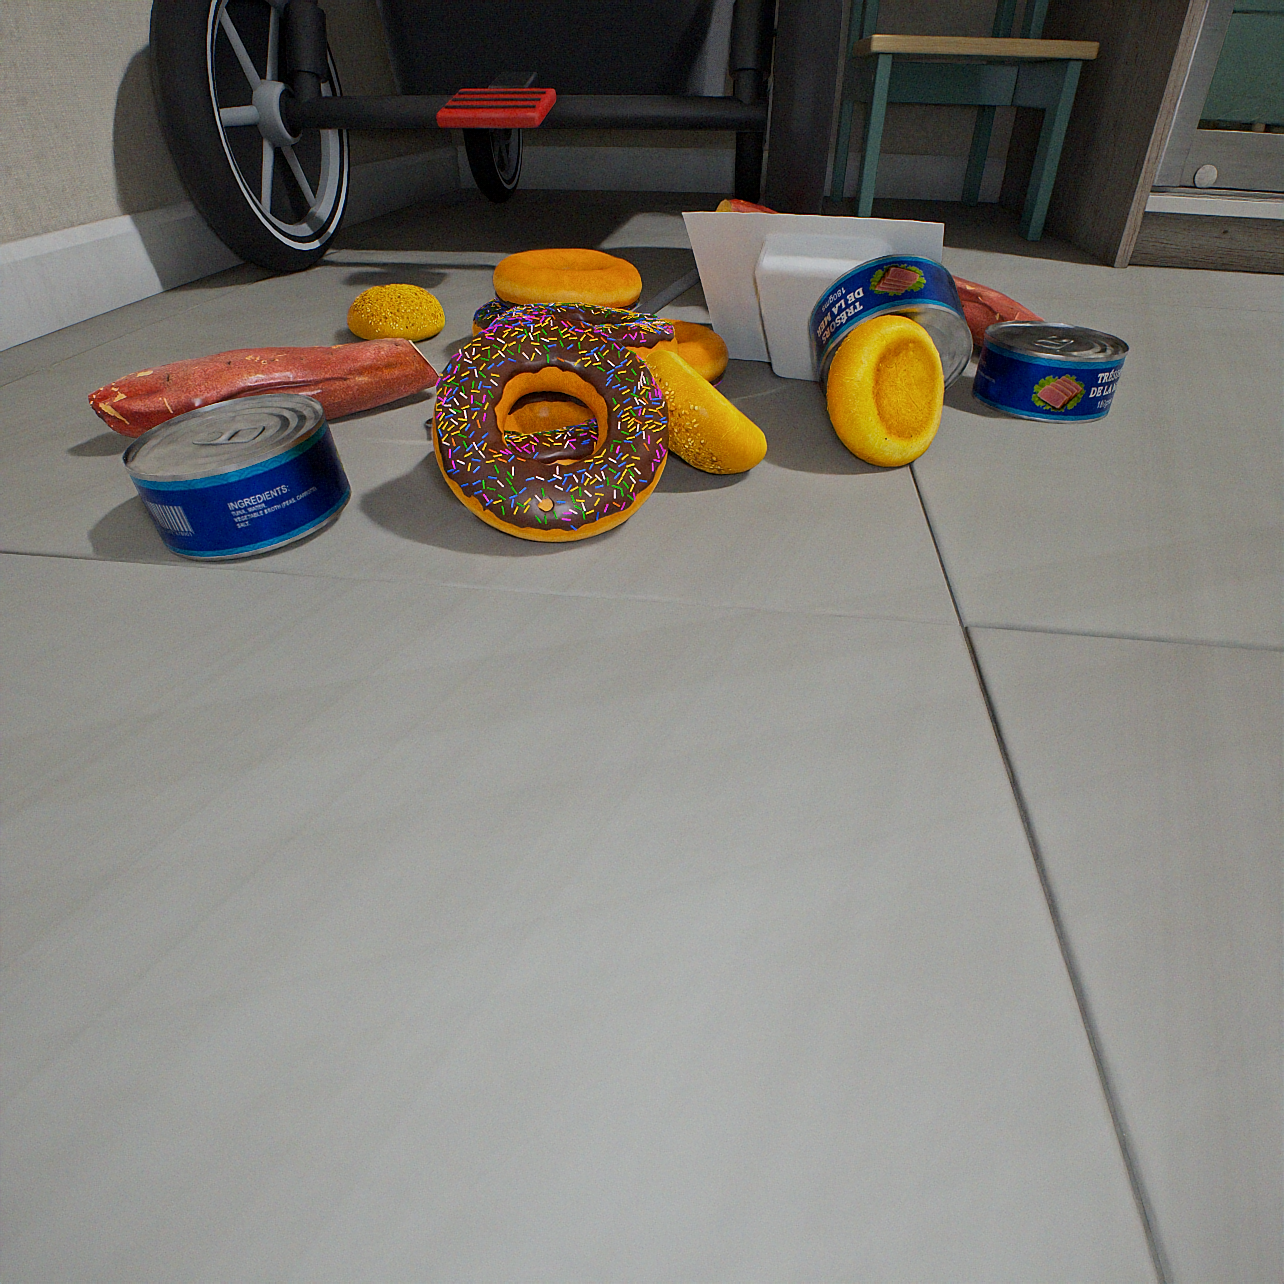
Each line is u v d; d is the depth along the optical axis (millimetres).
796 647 288
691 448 382
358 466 419
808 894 201
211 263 833
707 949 188
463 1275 135
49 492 393
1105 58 958
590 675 274
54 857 208
